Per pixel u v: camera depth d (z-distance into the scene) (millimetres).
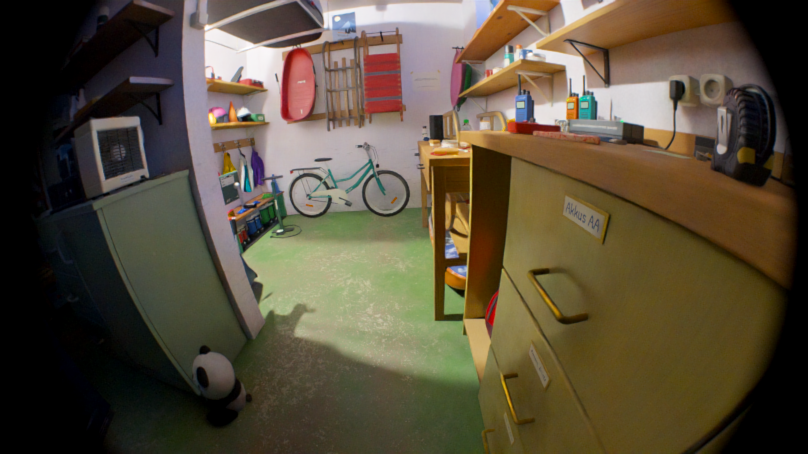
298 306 1349
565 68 792
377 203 2950
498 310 543
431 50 2334
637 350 147
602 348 194
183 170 744
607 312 194
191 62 652
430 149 1271
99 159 386
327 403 789
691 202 97
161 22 510
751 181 75
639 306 153
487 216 902
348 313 1301
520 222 417
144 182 584
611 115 610
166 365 604
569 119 656
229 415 627
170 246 668
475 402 780
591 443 171
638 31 363
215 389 588
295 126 2601
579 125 610
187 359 652
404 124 2629
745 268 63
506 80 1153
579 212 244
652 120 451
